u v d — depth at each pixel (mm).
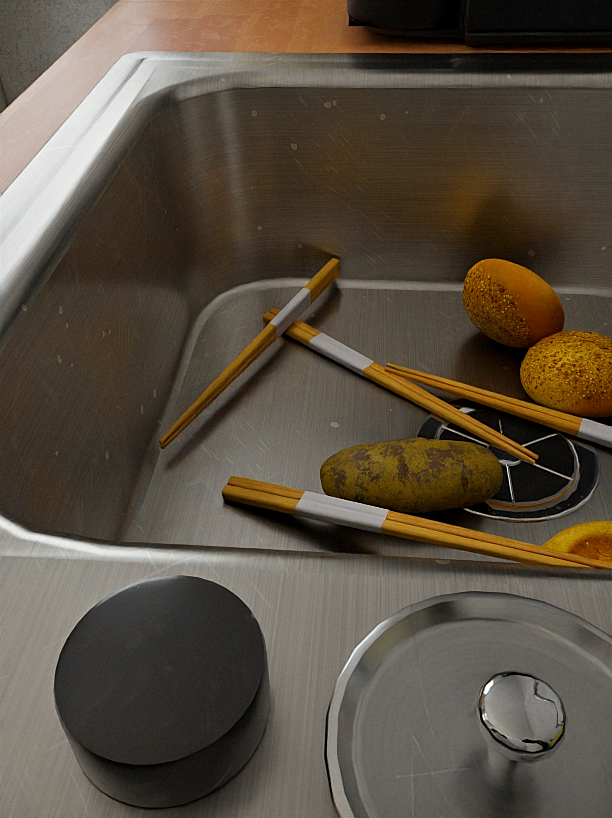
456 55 551
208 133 543
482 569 209
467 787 161
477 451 425
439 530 388
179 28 625
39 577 209
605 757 165
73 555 214
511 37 556
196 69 541
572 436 477
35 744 174
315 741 173
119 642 170
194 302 577
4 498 296
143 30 622
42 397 337
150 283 484
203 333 570
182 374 532
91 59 566
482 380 522
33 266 340
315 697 181
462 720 171
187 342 557
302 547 415
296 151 562
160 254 506
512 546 372
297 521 429
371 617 197
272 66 543
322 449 473
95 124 464
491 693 154
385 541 417
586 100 526
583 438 472
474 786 161
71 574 209
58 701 161
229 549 219
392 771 163
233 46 586
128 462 437
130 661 167
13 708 180
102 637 172
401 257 603
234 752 161
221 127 546
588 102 527
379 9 559
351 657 179
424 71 530
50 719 178
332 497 418
